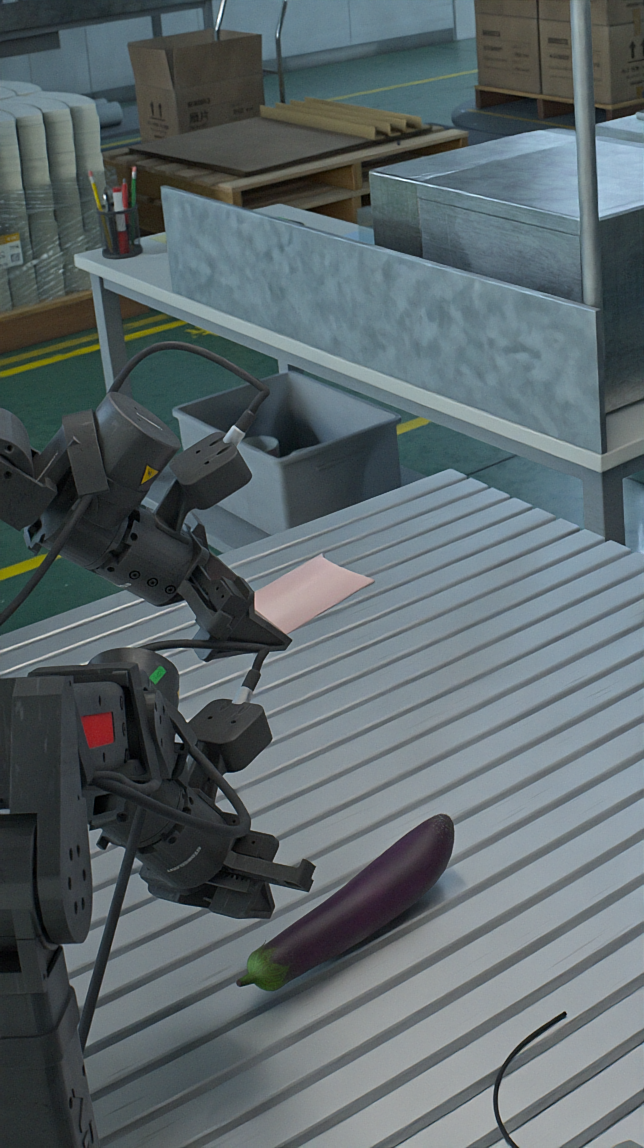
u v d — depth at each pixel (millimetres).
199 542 1094
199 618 1037
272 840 980
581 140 1946
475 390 2191
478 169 2358
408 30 10653
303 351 2489
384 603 1613
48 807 611
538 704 1422
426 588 1643
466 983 1058
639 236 2125
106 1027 1002
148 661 954
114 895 794
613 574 1664
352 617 1585
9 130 4806
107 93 9085
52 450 1026
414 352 2275
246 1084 955
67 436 1009
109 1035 995
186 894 949
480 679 1465
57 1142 594
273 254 2492
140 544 1045
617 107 7458
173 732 905
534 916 1129
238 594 1049
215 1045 990
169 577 1061
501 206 2177
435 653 1513
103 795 894
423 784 1299
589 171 1956
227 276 2614
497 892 1157
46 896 592
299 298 2465
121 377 1080
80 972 1065
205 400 3136
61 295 5036
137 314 5210
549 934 1111
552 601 1610
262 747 1000
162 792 902
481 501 1850
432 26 10798
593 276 1994
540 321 2057
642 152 2432
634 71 7520
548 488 3812
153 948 1087
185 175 5592
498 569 1682
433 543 1746
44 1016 596
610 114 7444
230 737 977
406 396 2311
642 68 7558
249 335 2602
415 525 1791
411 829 1237
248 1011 1026
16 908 588
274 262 2495
